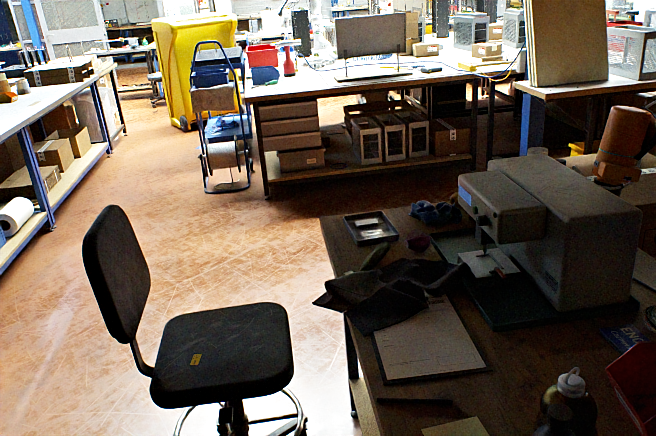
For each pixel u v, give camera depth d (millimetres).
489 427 999
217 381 1551
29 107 4249
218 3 11058
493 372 1132
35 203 4240
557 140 5263
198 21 6250
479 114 5943
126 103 8769
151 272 3454
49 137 5424
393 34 4276
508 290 1397
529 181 1413
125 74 11874
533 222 1276
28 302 3232
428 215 1782
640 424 917
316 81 4415
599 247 1225
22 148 3915
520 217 1266
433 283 1427
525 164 1531
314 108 4193
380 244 1613
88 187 5081
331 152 4911
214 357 1652
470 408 1045
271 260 3474
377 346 1235
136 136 6722
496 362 1159
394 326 1298
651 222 1921
